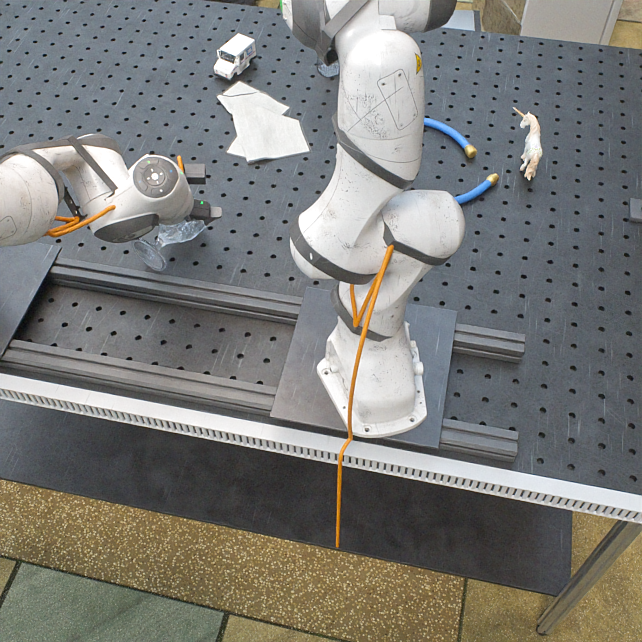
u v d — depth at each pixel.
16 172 1.020
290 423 1.360
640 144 1.781
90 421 2.138
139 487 2.019
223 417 1.373
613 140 1.791
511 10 3.254
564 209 1.661
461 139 1.773
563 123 1.829
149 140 1.816
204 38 2.058
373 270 1.091
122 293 1.531
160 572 2.113
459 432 1.307
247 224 1.649
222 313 1.508
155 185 1.206
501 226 1.634
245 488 2.012
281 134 1.820
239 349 1.456
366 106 0.908
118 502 1.995
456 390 1.395
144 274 1.518
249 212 1.670
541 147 1.780
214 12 2.131
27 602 2.071
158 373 1.381
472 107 1.870
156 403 1.392
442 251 1.091
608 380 1.403
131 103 1.899
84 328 1.492
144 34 2.073
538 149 1.669
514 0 3.210
